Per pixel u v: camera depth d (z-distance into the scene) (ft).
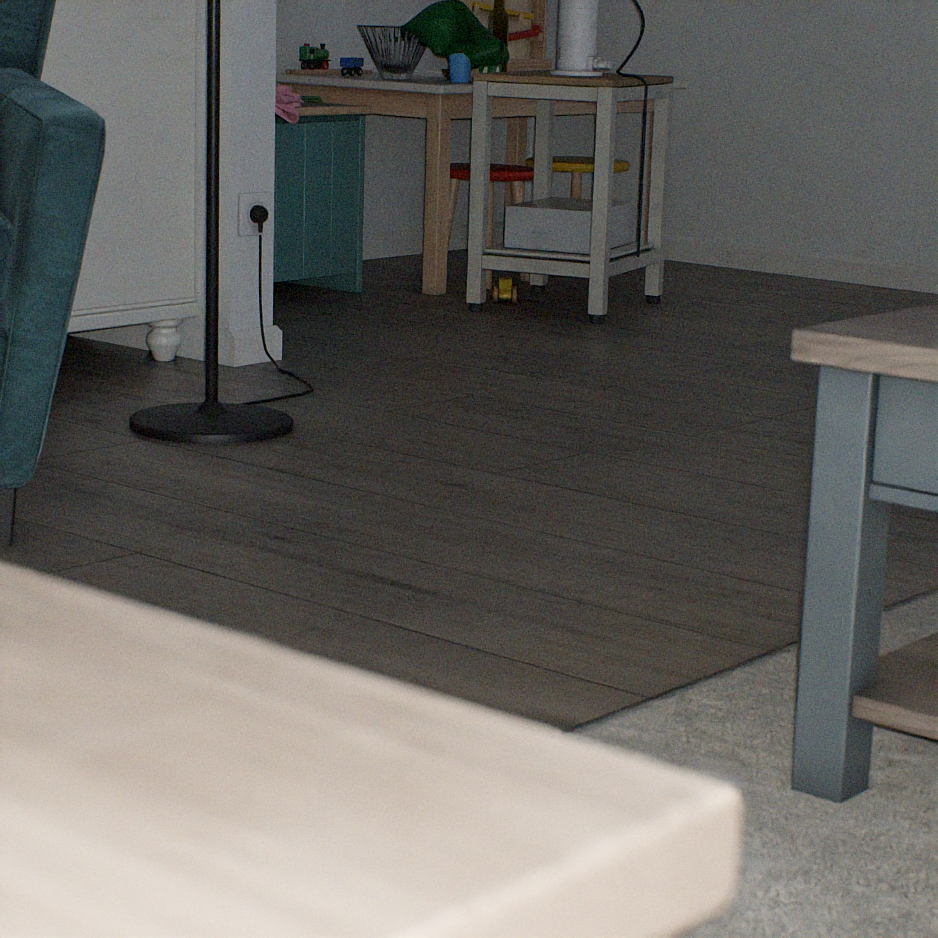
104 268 13.529
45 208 9.074
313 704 1.838
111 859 1.501
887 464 6.355
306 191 16.949
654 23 20.248
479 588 8.990
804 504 10.683
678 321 16.606
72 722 1.775
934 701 6.512
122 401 12.740
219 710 1.816
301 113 16.700
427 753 1.729
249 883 1.468
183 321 14.271
